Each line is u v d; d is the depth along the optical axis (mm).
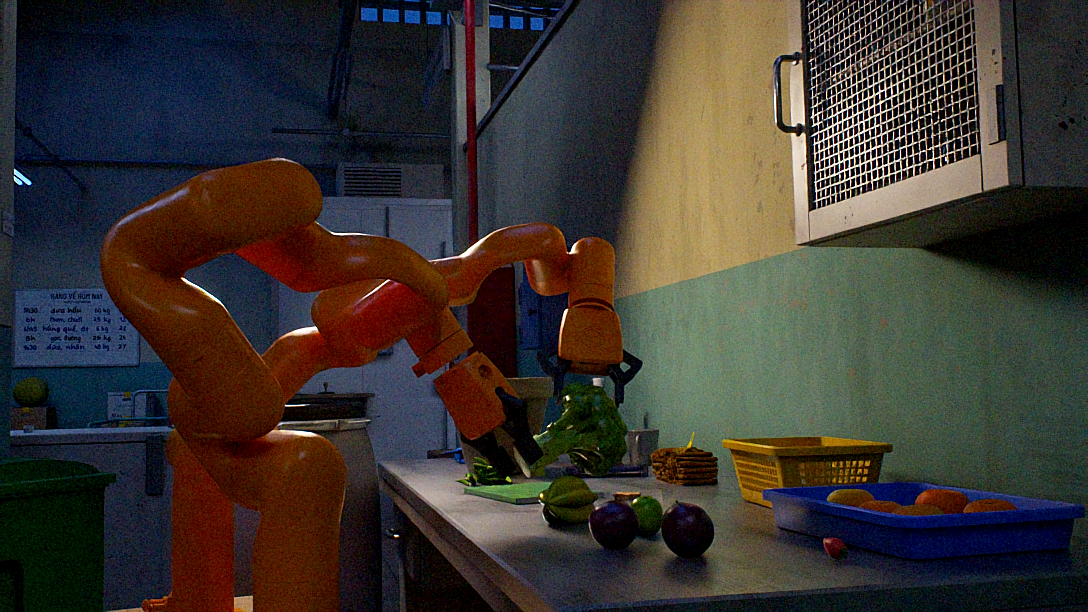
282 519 1148
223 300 9307
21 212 8994
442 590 2756
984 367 1515
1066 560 1142
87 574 2968
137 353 9102
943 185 1258
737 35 2344
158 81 9322
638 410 3019
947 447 1601
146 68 9308
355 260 1302
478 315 4619
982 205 1263
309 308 7209
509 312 4651
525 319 3752
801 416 2057
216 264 9317
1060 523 1199
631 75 3069
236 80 9472
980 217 1360
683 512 1200
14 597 2801
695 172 2589
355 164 8552
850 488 1487
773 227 2173
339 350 1742
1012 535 1182
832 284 1938
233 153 9420
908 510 1212
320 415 2353
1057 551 1201
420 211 7428
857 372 1854
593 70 3452
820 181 1562
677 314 2713
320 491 1160
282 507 1146
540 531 1448
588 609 962
